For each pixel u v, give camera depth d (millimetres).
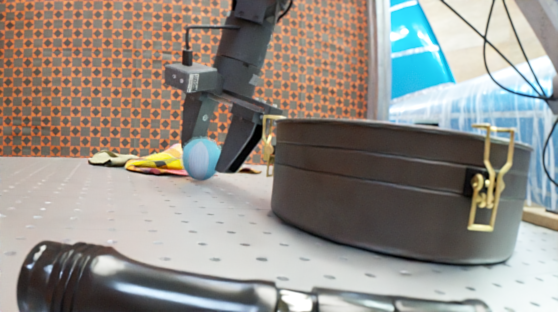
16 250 187
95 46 723
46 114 755
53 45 726
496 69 2501
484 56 280
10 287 142
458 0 2845
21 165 602
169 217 265
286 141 245
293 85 718
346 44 690
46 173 502
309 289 140
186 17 702
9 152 774
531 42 1981
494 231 141
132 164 547
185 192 375
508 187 136
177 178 484
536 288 111
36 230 224
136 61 726
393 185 168
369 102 706
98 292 94
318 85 714
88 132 759
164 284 92
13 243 198
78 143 765
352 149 186
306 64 706
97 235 217
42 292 100
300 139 225
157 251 190
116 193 359
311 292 82
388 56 651
